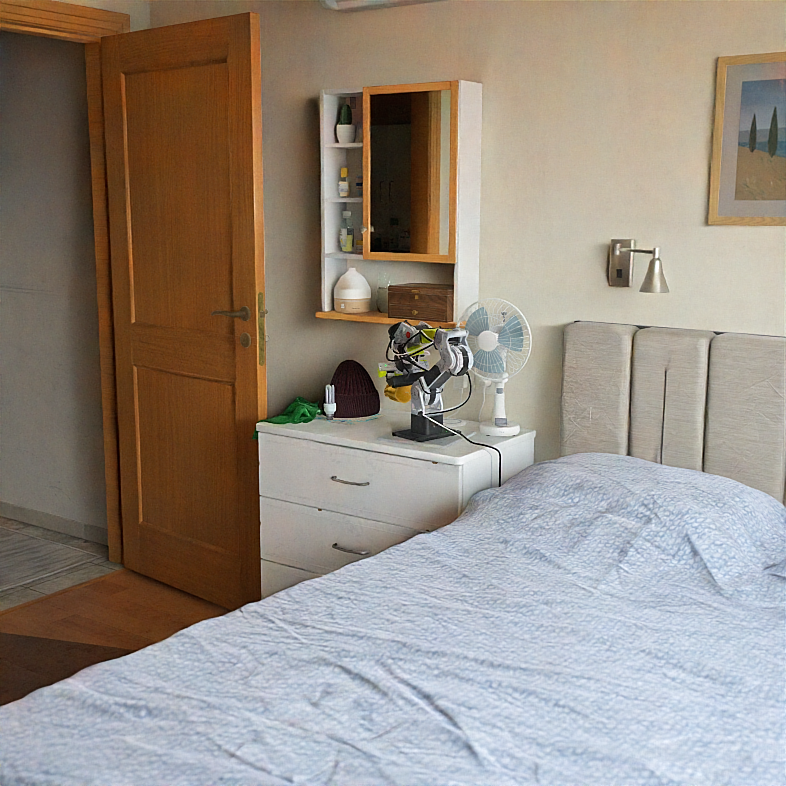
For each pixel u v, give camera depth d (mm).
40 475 4889
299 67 3798
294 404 3653
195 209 3764
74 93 4383
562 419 3262
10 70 4596
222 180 3645
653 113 3082
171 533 4108
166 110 3801
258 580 3782
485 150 3414
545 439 3437
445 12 3427
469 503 2872
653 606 2273
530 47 3274
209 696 1844
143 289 4037
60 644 3639
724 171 2975
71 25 3885
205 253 3758
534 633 2125
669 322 3143
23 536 4775
